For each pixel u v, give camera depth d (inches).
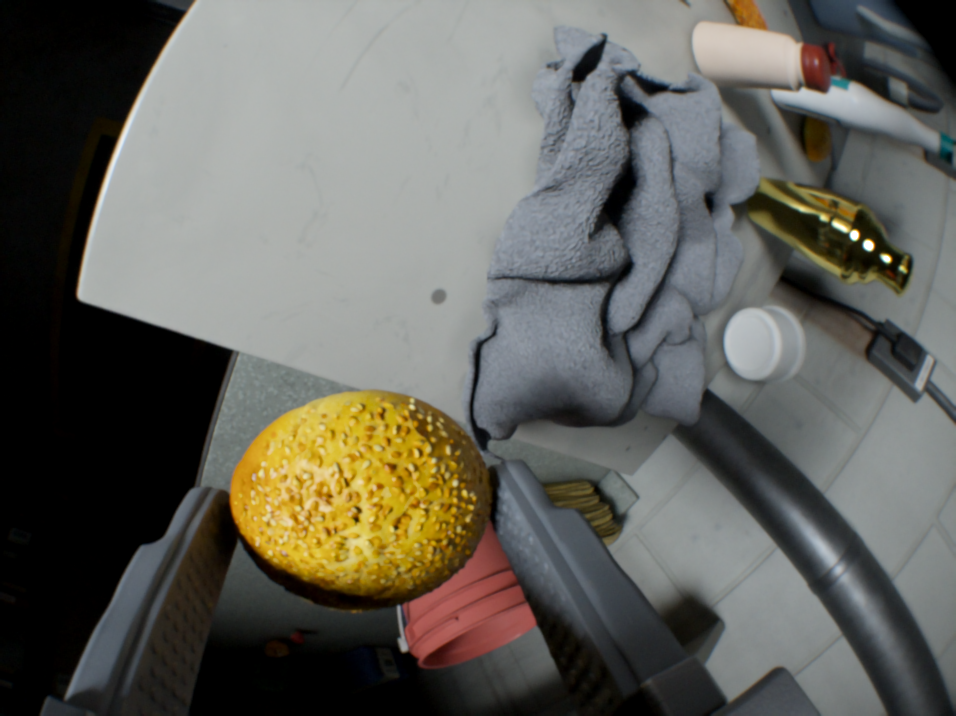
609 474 25.66
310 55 4.54
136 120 4.01
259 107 4.89
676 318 9.24
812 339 15.33
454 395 11.04
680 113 5.52
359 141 5.99
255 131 5.17
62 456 41.69
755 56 3.99
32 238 24.10
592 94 4.15
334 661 31.69
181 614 2.30
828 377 14.16
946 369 6.04
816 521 11.17
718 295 8.85
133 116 3.93
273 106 4.98
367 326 8.67
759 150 8.57
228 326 7.37
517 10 4.71
